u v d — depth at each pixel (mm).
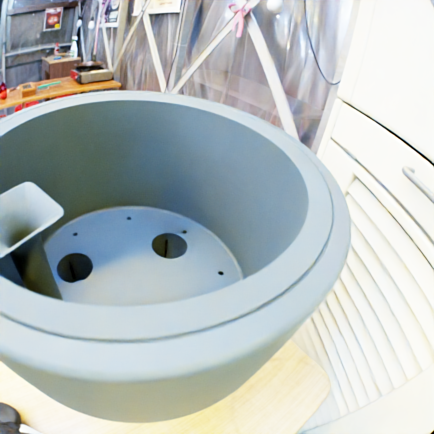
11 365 82
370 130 391
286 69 2373
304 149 290
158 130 388
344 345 439
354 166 439
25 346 76
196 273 373
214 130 367
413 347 275
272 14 2212
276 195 302
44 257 177
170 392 102
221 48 2892
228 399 364
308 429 479
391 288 349
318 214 194
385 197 365
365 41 364
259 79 2661
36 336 81
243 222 377
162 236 428
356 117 423
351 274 452
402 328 306
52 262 331
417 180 271
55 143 316
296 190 256
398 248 340
